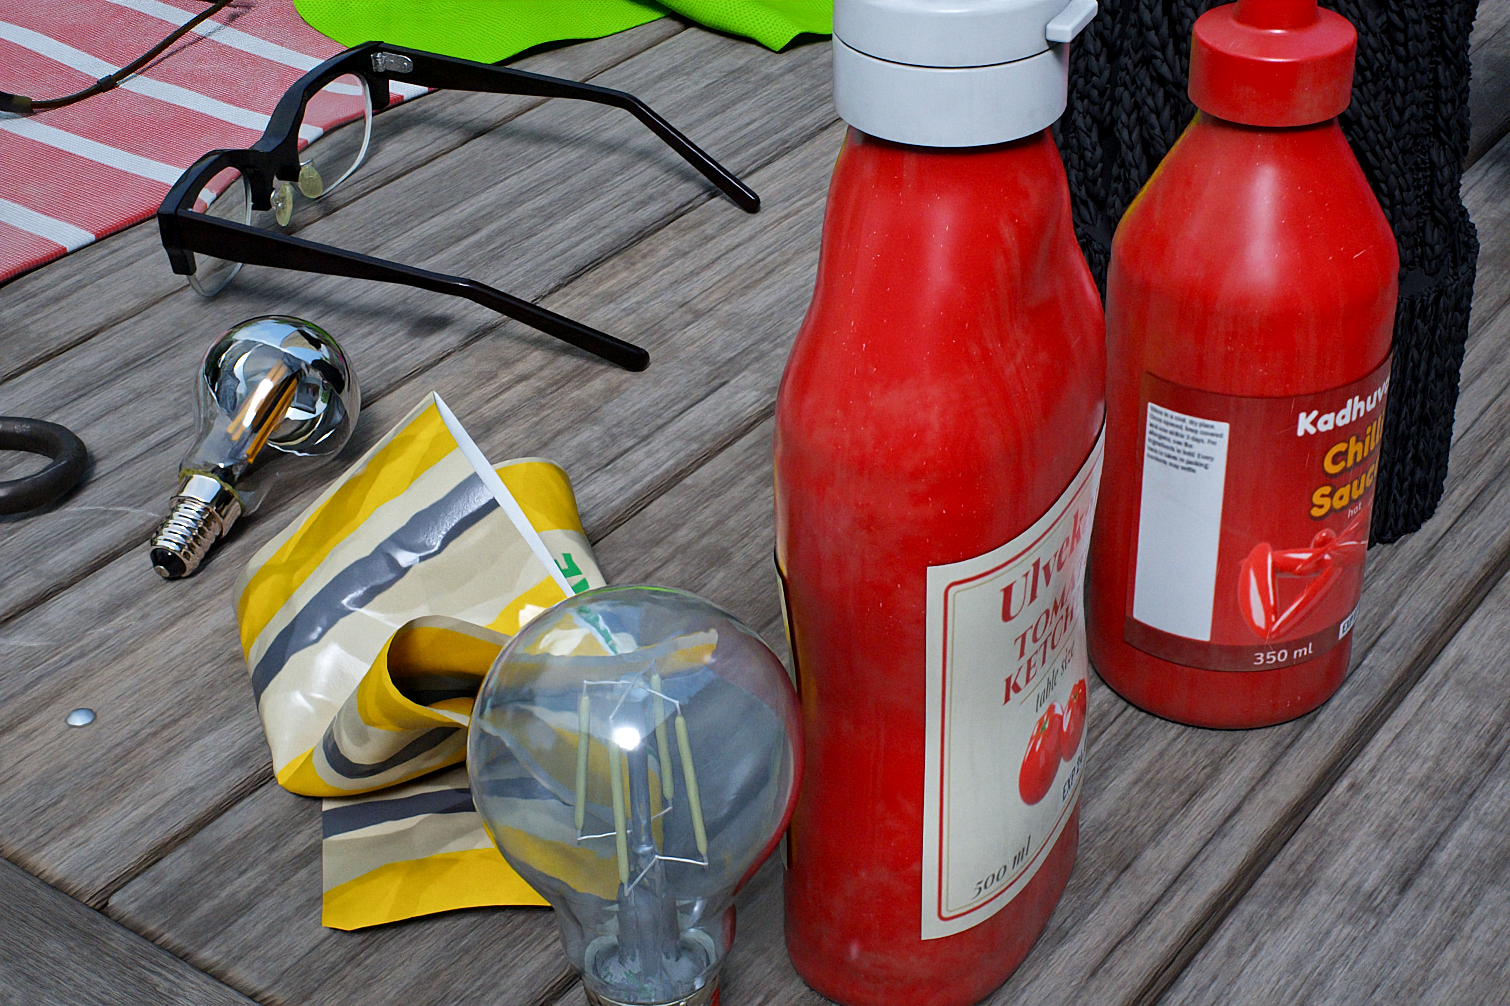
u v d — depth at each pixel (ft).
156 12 3.166
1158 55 1.873
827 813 1.502
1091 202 2.036
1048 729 1.536
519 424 2.250
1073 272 1.429
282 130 2.573
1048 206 1.358
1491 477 2.125
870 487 1.359
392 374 2.339
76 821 1.779
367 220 2.630
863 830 1.492
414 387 2.314
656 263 2.523
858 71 1.316
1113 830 1.738
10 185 2.718
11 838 1.766
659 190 2.674
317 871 1.724
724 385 2.301
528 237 2.583
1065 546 1.467
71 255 2.577
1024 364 1.369
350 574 1.836
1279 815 1.753
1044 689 1.517
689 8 3.043
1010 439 1.364
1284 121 1.608
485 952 1.649
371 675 1.604
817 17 3.078
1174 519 1.737
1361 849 1.713
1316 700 1.828
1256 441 1.682
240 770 1.825
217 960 1.653
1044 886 1.604
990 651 1.431
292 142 2.578
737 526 2.092
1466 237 1.994
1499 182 2.632
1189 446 1.700
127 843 1.756
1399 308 1.908
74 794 1.806
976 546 1.379
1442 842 1.717
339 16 3.115
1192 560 1.746
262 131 2.819
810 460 1.372
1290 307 1.632
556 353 2.364
